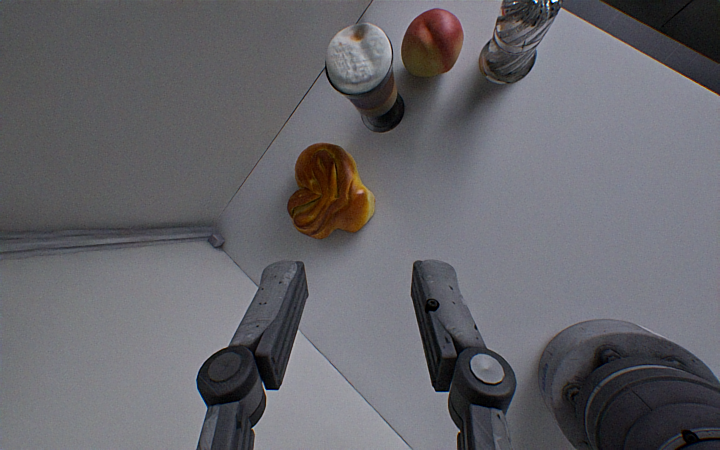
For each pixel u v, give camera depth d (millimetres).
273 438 306
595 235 371
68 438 207
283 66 404
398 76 441
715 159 339
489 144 405
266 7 326
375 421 428
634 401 263
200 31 289
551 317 383
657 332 353
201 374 60
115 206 349
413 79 435
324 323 471
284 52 389
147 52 266
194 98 333
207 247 501
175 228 452
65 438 206
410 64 388
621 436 261
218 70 333
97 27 228
